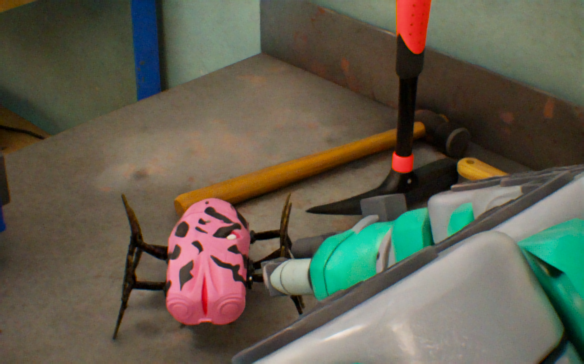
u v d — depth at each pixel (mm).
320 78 1442
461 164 1178
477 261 237
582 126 1180
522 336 235
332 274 691
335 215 1174
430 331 226
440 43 1328
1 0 1491
